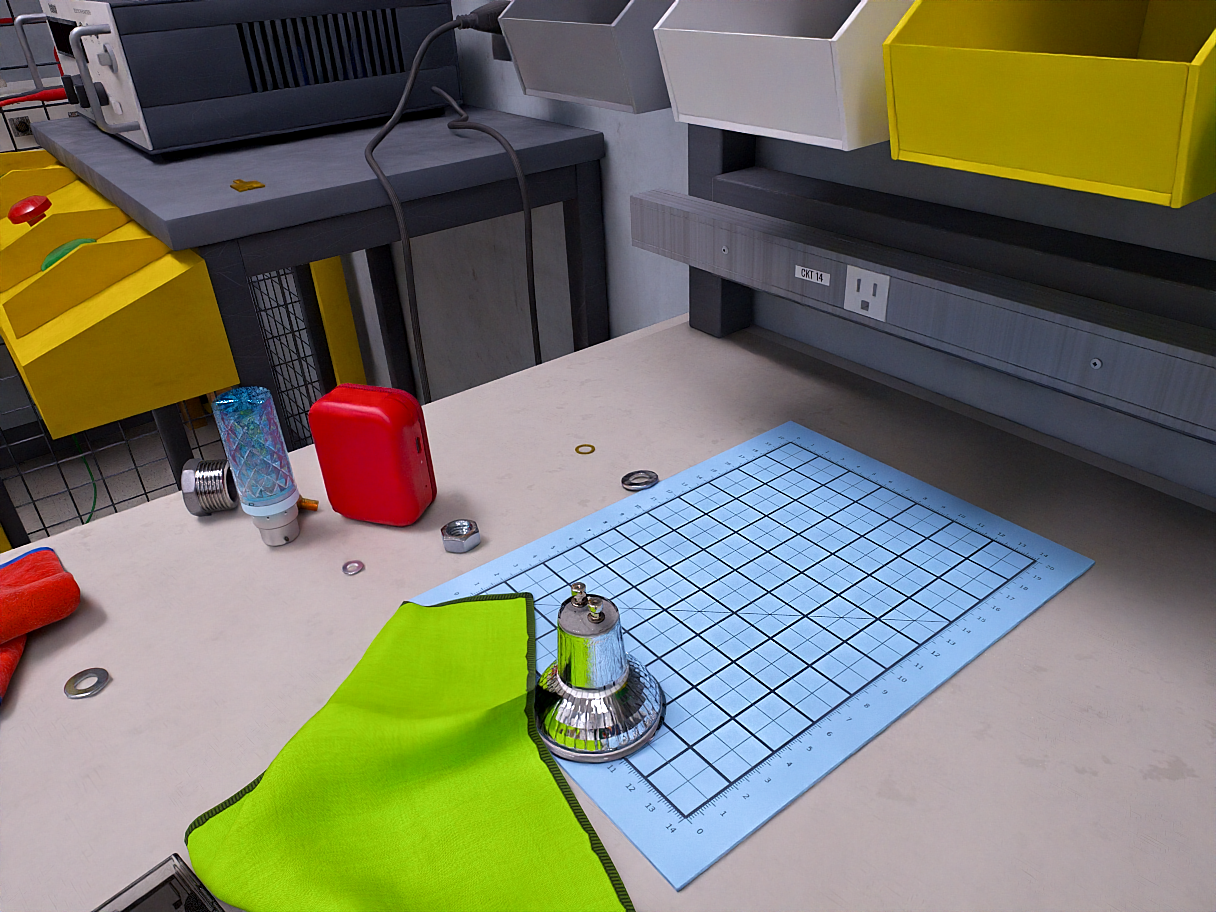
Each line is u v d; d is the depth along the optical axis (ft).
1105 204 1.737
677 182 2.688
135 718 1.384
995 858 1.111
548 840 1.154
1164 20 1.332
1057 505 1.757
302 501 1.845
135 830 1.207
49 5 3.151
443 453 2.052
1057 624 1.467
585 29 1.441
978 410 2.106
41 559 1.724
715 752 1.263
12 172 3.092
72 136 3.253
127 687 1.444
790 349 2.454
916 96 1.040
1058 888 1.073
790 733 1.286
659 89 1.479
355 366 5.274
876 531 1.697
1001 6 1.127
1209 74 0.812
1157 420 1.498
